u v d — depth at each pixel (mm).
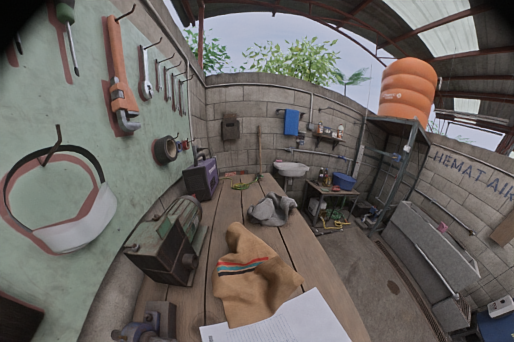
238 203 577
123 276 169
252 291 242
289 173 1344
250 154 1383
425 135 487
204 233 398
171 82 216
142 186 254
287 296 209
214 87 714
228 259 269
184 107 380
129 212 203
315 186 1550
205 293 261
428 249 720
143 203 265
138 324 96
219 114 961
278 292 214
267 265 264
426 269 722
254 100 929
